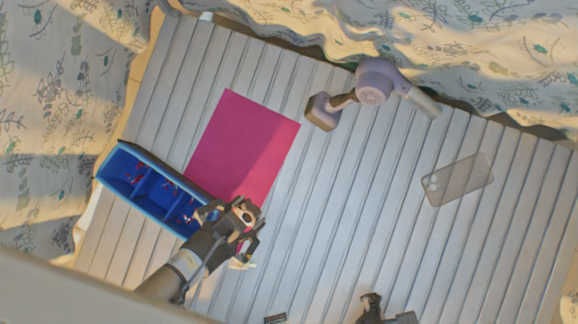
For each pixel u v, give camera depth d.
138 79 1.978
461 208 1.245
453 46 0.875
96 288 0.284
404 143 1.254
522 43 0.811
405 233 1.244
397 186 1.247
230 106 1.251
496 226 1.244
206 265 0.887
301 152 1.249
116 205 1.244
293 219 1.244
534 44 0.793
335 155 1.249
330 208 1.245
